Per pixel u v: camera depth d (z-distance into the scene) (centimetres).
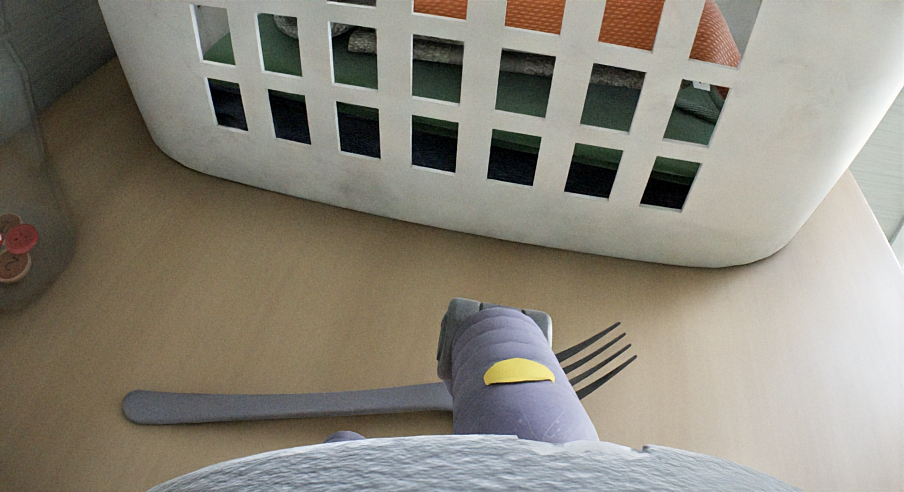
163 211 26.5
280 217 27.9
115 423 15.7
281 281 24.2
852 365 22.3
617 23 28.3
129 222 25.3
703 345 23.6
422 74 31.8
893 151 72.9
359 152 30.4
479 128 24.5
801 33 19.6
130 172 28.6
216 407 17.0
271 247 26.0
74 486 12.6
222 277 23.7
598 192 29.6
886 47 19.5
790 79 20.8
